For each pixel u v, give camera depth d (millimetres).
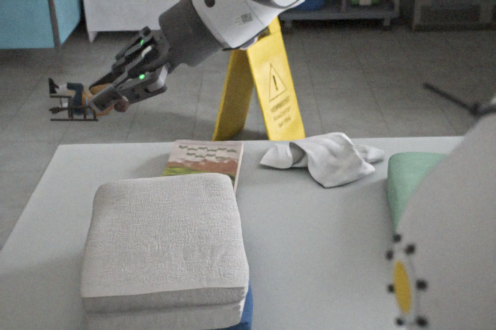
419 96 3691
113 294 681
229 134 3249
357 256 890
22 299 826
